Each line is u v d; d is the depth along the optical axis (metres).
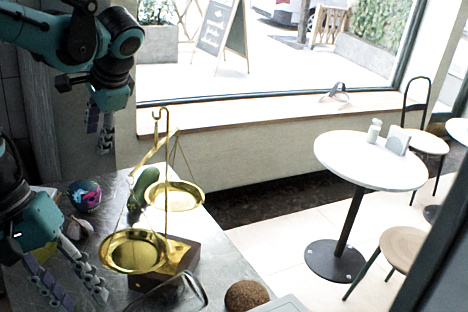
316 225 2.798
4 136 0.431
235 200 2.856
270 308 0.745
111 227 0.989
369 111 3.072
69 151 1.053
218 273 0.935
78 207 0.984
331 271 2.430
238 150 2.649
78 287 0.830
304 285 2.336
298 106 2.856
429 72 3.321
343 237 2.403
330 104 3.007
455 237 0.162
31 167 1.941
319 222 2.831
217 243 1.013
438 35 3.147
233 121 2.473
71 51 0.523
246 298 0.815
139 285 0.837
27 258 0.528
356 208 2.269
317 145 2.077
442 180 3.699
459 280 0.165
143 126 2.234
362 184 1.872
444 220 0.160
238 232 2.594
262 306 0.746
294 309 0.754
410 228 2.128
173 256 0.876
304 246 2.603
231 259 0.978
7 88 1.650
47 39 0.507
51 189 0.984
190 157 2.472
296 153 2.966
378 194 3.274
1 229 0.463
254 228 2.654
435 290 0.176
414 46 3.360
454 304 0.170
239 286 0.835
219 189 2.768
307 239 2.663
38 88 1.138
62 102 0.963
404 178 1.975
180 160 2.444
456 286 0.167
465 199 0.150
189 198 0.918
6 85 1.640
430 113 3.594
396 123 3.406
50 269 0.852
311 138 2.955
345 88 3.044
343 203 3.074
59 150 1.035
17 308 0.760
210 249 0.992
